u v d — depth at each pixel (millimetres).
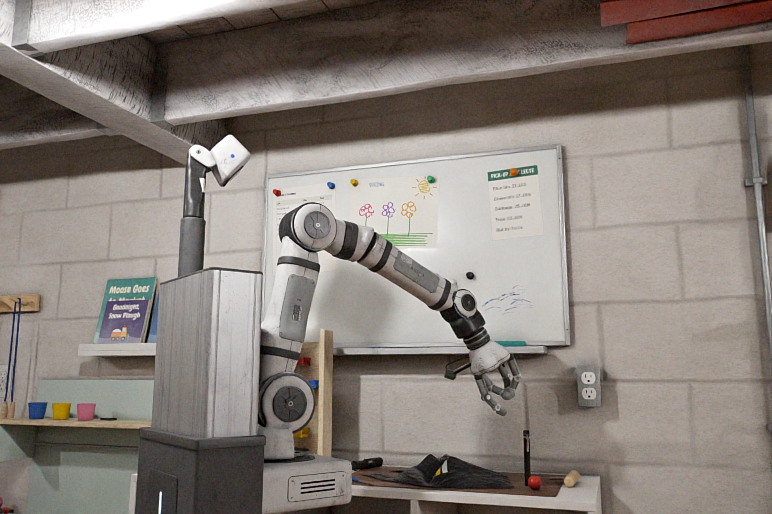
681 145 1741
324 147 2090
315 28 1716
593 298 1752
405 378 1884
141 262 2250
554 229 1799
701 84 1749
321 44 1703
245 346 1124
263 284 2061
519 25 1535
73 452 2203
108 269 2291
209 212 2192
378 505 1842
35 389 2311
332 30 1699
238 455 1075
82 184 2390
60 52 1553
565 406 1732
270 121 2171
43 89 1631
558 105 1866
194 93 1810
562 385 1743
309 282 1322
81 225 2361
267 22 1769
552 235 1799
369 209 1988
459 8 1591
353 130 2066
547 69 1527
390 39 1640
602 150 1806
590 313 1749
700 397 1633
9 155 2532
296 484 1168
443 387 1845
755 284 1633
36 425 2266
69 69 1576
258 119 2188
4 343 2390
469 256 1865
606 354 1719
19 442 2198
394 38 1637
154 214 2264
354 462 1742
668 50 1433
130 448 2088
